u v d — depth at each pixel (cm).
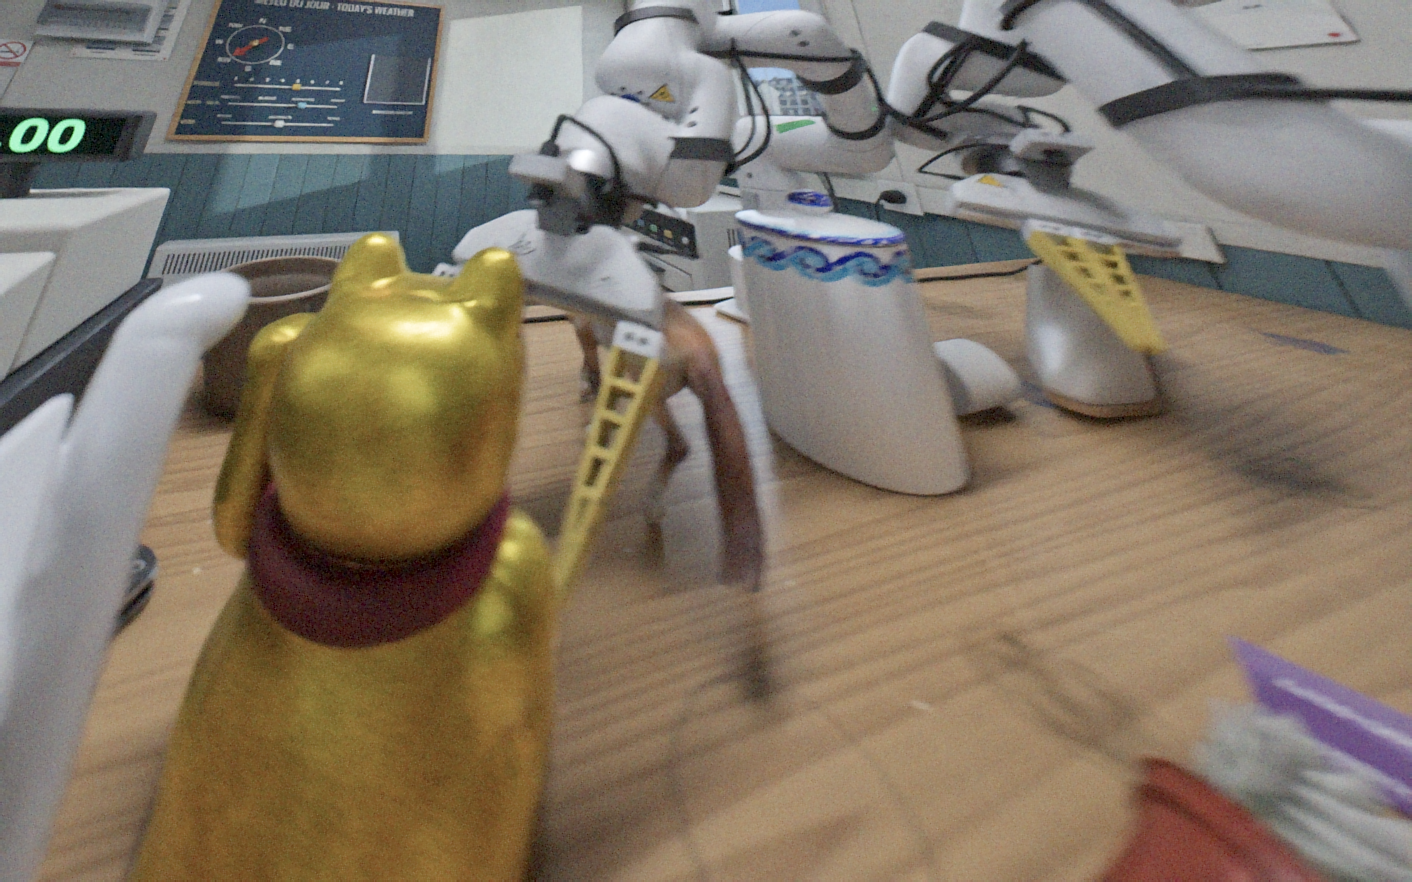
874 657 18.5
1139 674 18.1
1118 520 25.3
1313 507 26.6
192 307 11.6
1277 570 22.7
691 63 39.0
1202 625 20.0
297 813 11.0
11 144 32.1
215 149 163.4
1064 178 37.5
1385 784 15.1
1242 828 11.0
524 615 13.6
